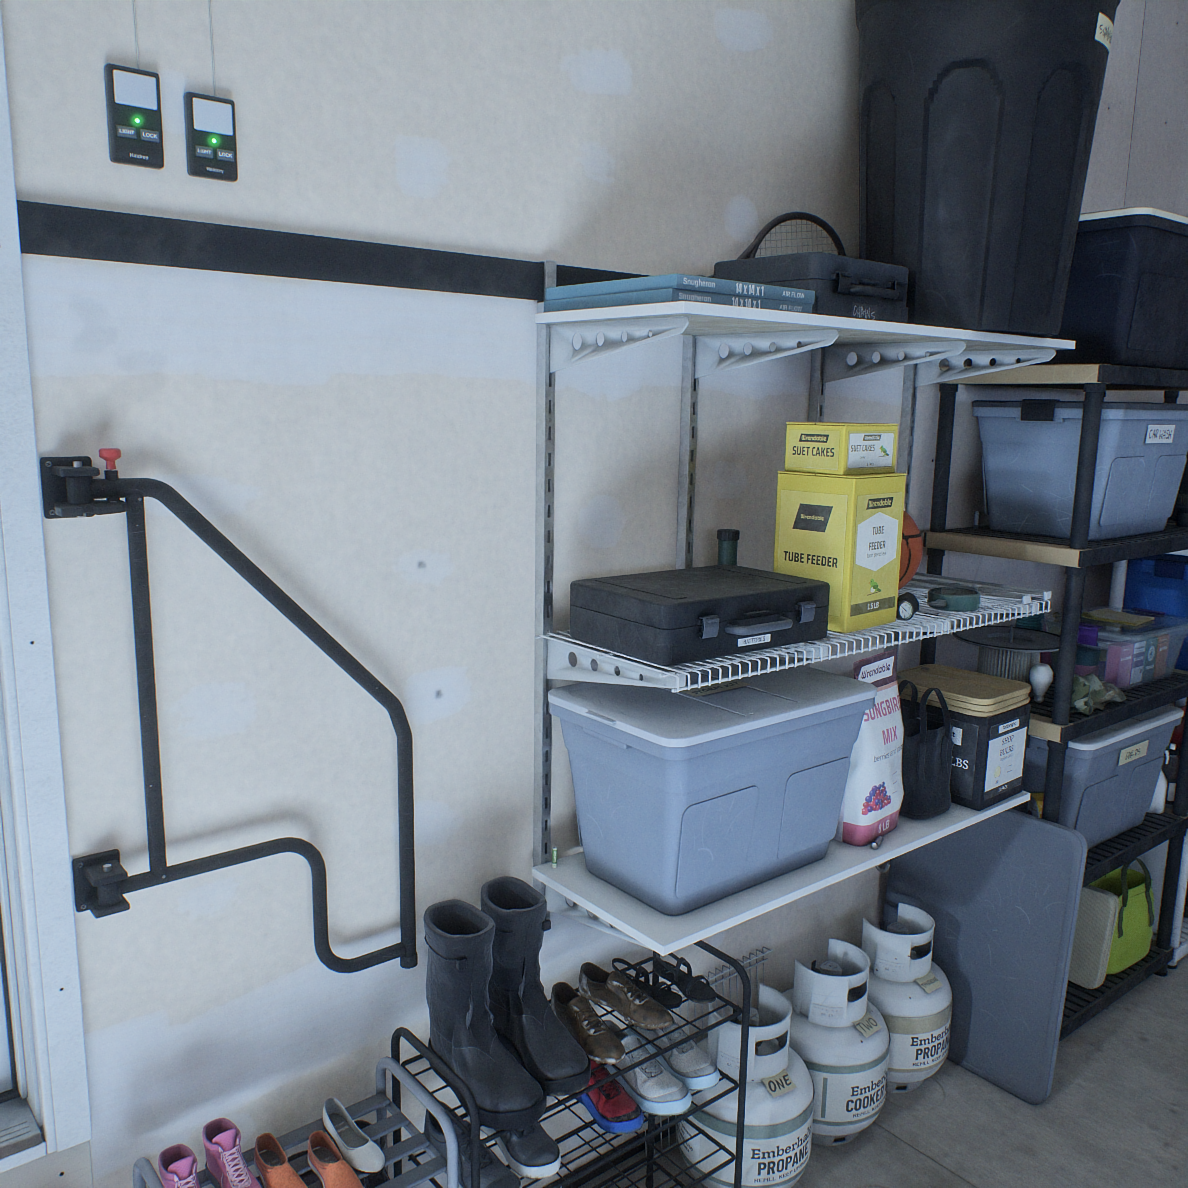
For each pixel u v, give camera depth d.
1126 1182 2.526
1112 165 3.397
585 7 1.990
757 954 2.782
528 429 2.058
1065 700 2.718
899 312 2.185
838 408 2.642
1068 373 2.610
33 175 1.465
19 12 1.426
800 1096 2.372
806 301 1.931
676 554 2.361
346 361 1.799
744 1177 2.341
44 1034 1.627
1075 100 2.120
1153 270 2.632
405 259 1.817
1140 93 3.438
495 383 1.994
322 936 1.873
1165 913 3.417
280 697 1.818
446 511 1.970
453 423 1.950
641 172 2.135
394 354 1.853
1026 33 2.038
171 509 1.599
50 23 1.450
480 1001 1.884
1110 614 3.241
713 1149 2.357
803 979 2.602
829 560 2.152
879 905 3.209
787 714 2.012
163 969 1.762
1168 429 2.886
